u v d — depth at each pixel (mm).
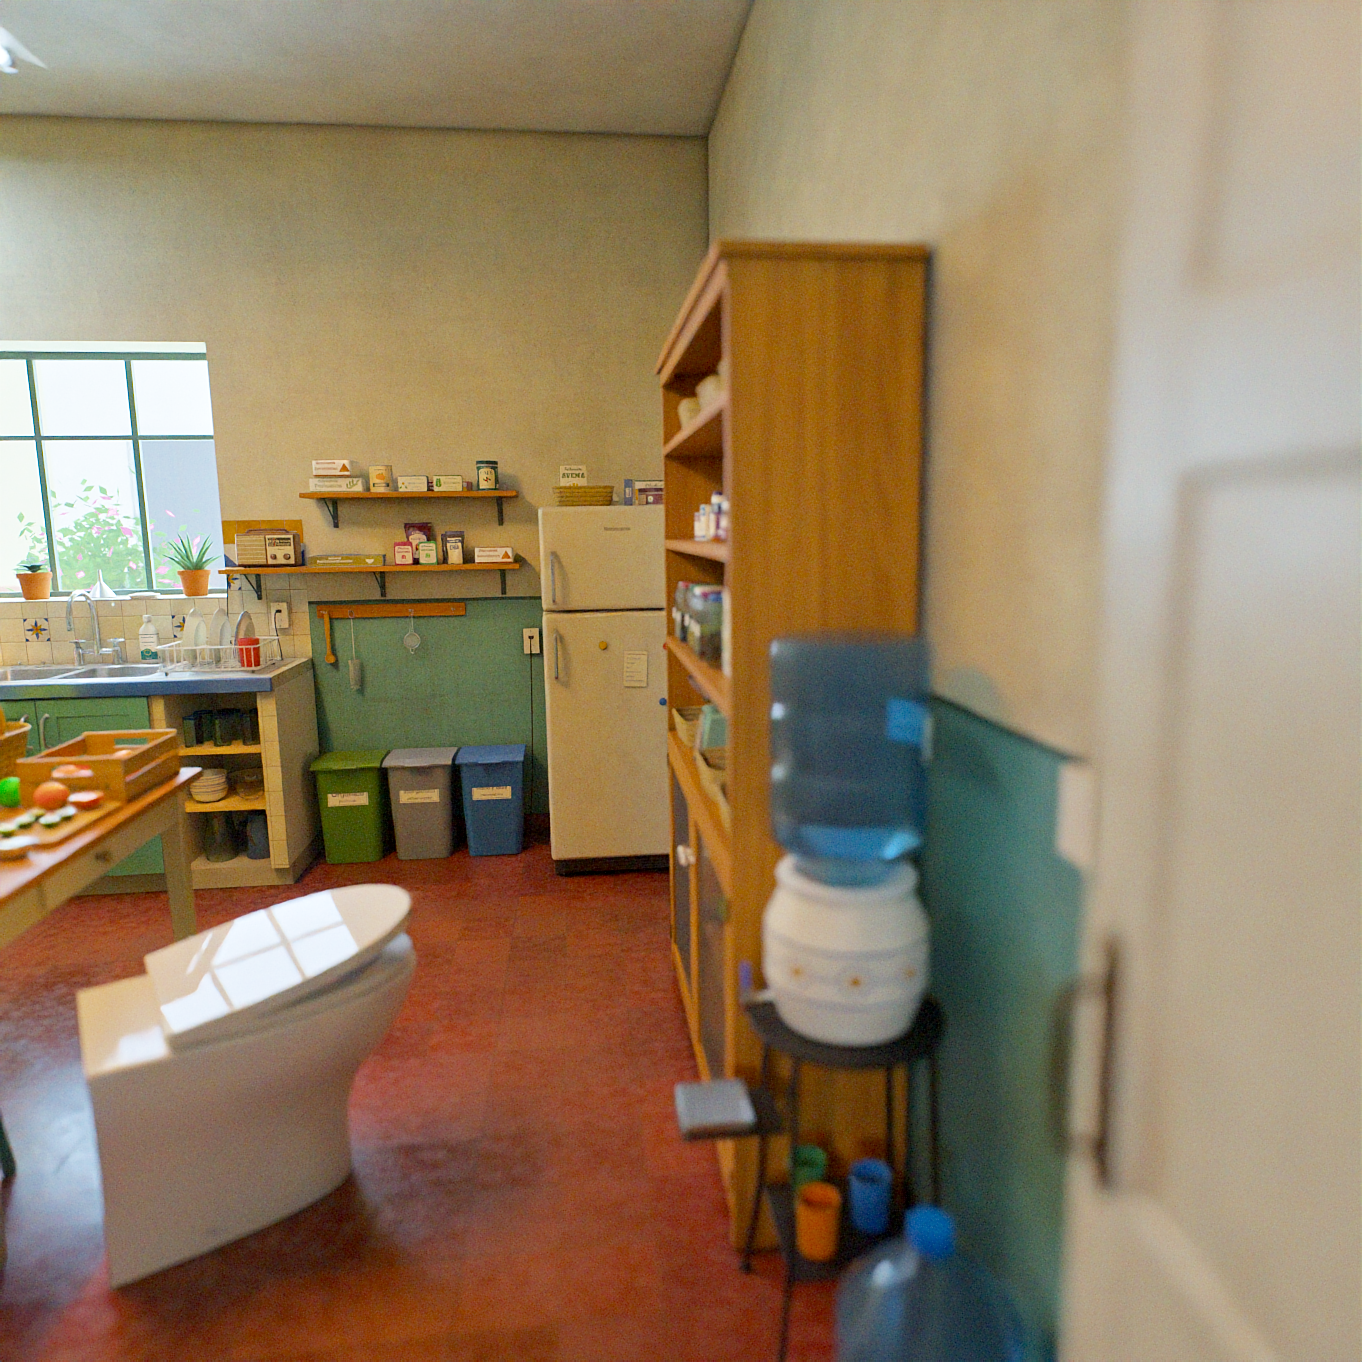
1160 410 657
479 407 4367
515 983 3140
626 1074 2606
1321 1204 523
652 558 3865
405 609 4451
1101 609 1189
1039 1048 1391
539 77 3716
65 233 4067
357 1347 1744
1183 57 621
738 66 3503
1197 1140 638
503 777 4315
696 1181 2175
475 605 4500
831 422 1726
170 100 3867
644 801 4017
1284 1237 554
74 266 4090
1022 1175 1460
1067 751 1284
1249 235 571
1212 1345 624
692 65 3638
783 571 1758
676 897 3097
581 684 3911
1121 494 711
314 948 2066
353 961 2019
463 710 4569
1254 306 558
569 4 3204
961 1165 1703
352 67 3615
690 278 4387
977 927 1599
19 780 2506
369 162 4160
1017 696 1425
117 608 4319
